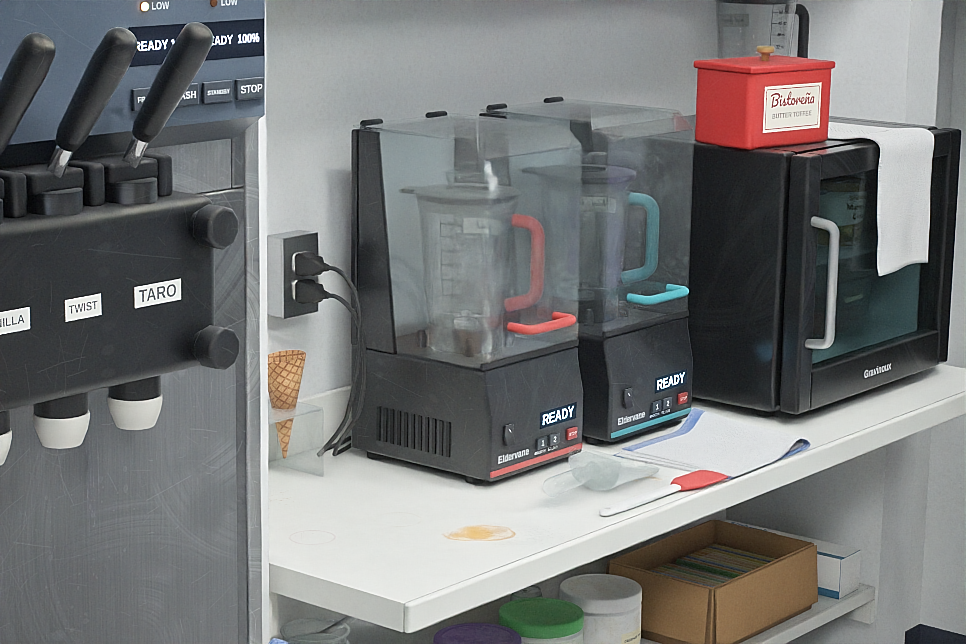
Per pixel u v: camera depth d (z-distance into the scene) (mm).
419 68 3253
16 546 1793
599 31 3588
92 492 1849
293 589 2649
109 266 1717
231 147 1922
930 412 3486
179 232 1770
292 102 3054
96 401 1838
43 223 1665
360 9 3134
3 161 1718
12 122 1596
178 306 1782
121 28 1626
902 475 3941
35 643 1825
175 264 1772
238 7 1852
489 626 3306
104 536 1867
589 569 3794
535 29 3455
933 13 3778
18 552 1796
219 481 1966
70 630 1853
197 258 1790
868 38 3773
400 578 2620
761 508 4067
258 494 2007
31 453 1791
